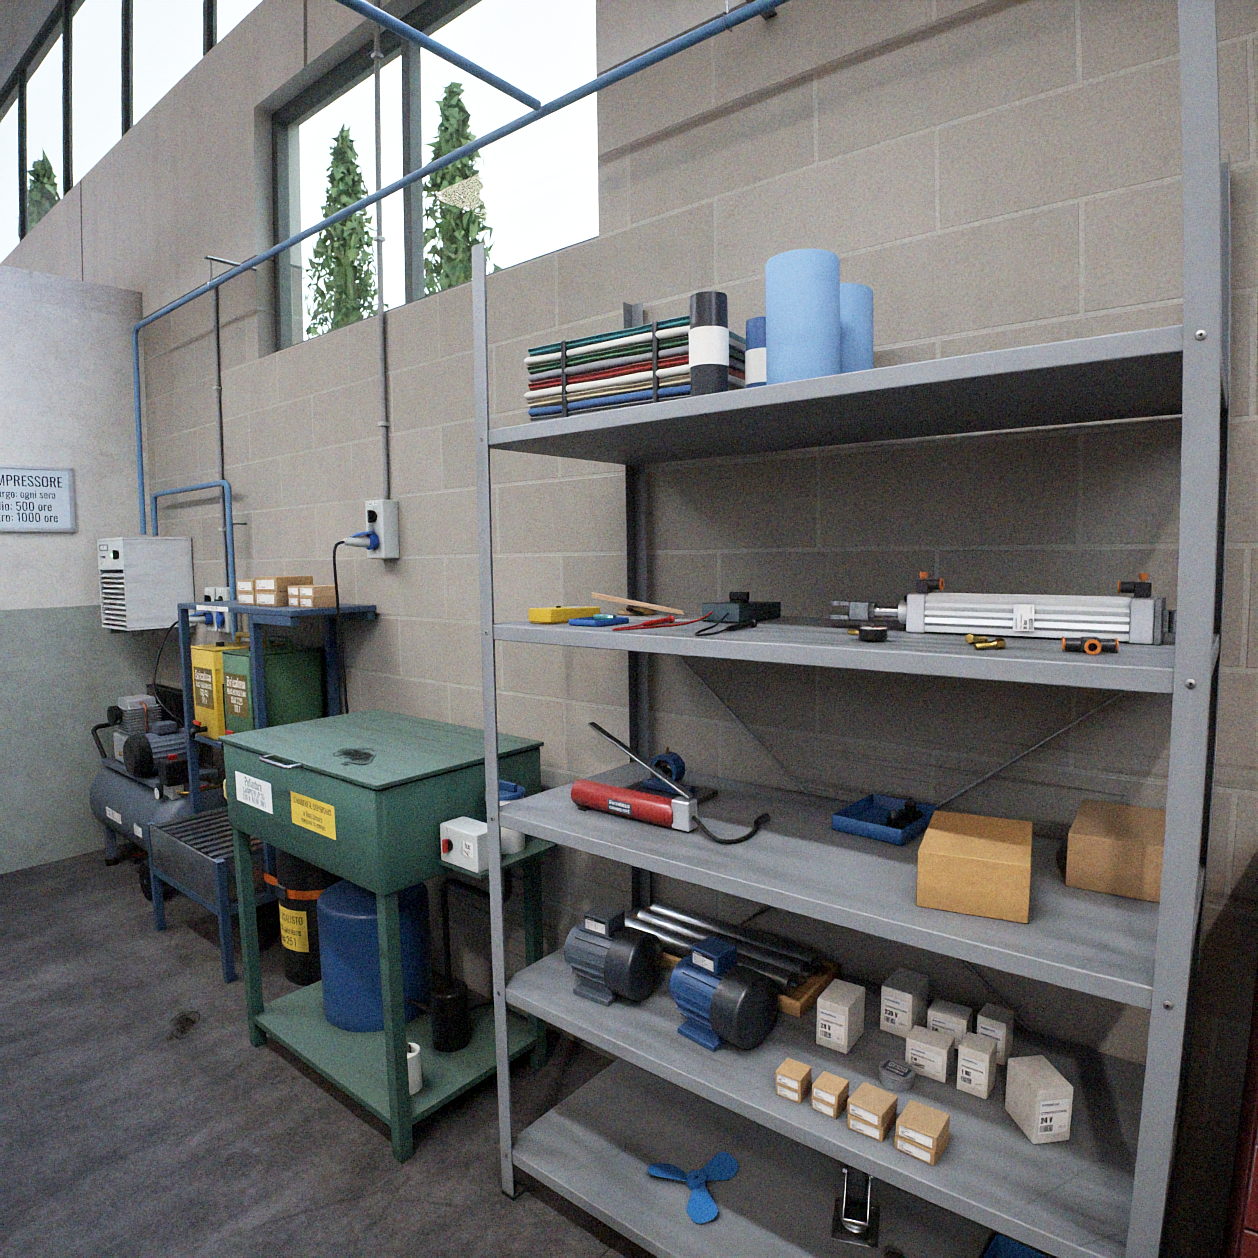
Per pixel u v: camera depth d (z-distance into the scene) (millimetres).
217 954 2771
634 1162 1635
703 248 1807
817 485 1677
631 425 1334
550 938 2296
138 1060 2151
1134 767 1343
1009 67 1375
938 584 1291
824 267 1237
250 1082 2070
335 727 2274
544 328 2135
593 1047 2220
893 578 1589
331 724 2316
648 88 1867
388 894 1727
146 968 2662
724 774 1878
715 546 1848
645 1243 1444
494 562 2326
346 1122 1922
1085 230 1326
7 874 3460
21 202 5349
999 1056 1349
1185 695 861
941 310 1490
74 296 3597
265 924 3011
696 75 1782
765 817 1520
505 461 2267
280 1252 1531
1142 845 1129
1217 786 1266
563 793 1732
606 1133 1724
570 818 1565
